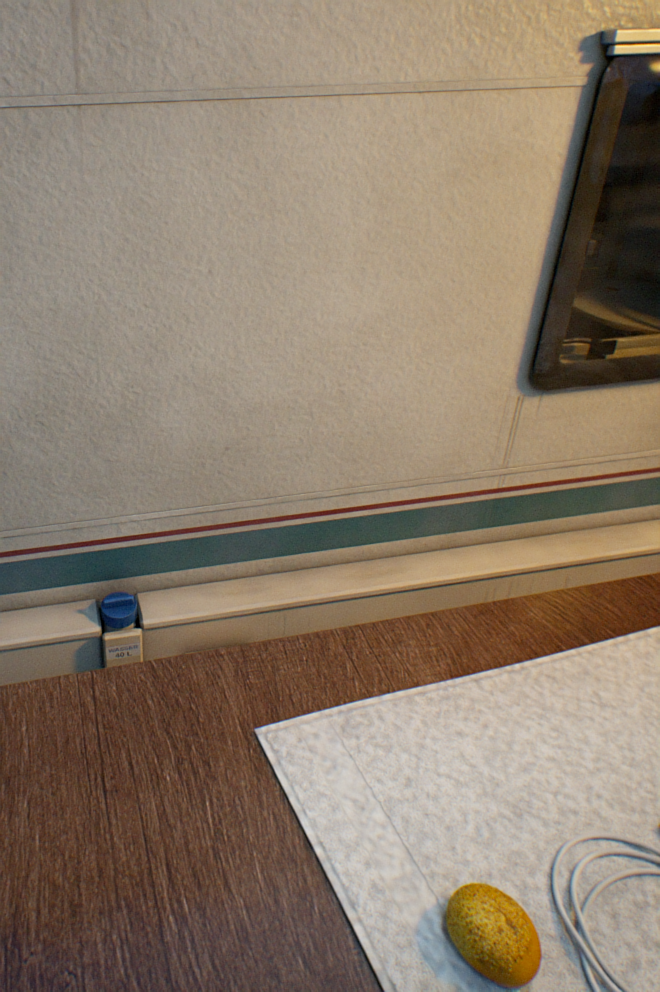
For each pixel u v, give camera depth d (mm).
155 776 766
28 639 1154
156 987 594
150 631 1198
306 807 727
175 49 883
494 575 1277
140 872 677
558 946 610
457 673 880
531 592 1323
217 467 1164
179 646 1225
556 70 978
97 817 727
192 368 1078
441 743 789
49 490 1127
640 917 629
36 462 1101
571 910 635
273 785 753
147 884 667
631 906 637
